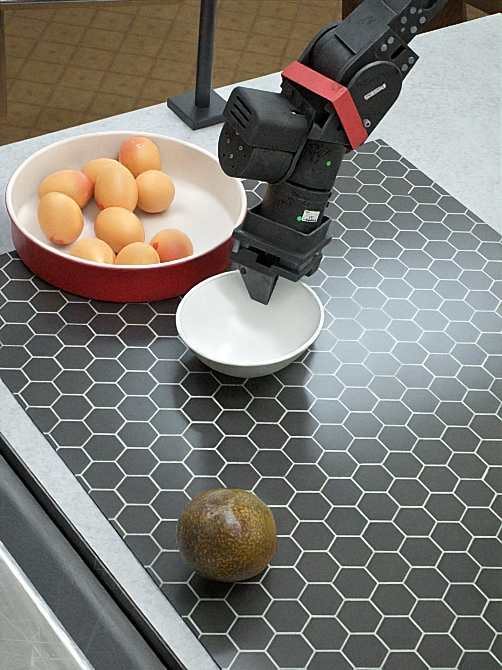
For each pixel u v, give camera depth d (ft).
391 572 3.753
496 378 4.381
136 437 4.063
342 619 3.621
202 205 4.956
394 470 4.043
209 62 5.279
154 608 3.614
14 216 4.556
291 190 4.211
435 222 4.993
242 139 4.078
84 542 1.341
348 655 3.537
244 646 3.533
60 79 11.242
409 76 5.782
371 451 4.094
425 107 5.605
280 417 4.173
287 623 3.598
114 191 4.707
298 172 4.189
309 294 4.333
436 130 5.480
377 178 5.177
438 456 4.100
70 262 4.443
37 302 4.489
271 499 3.920
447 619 3.647
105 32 11.875
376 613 3.644
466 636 3.610
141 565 3.718
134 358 4.322
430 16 4.064
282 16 12.332
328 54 4.062
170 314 4.495
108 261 4.477
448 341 4.499
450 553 3.820
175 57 11.648
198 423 4.127
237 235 4.215
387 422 4.192
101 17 12.066
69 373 4.248
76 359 4.298
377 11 4.010
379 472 4.032
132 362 4.307
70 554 1.314
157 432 4.085
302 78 4.082
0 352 4.295
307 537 3.824
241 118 4.040
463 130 5.496
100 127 5.312
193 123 5.321
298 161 4.181
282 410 4.197
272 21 12.248
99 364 4.289
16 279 4.569
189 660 3.500
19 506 1.346
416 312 4.599
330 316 4.549
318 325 4.228
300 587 3.690
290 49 11.898
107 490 3.898
